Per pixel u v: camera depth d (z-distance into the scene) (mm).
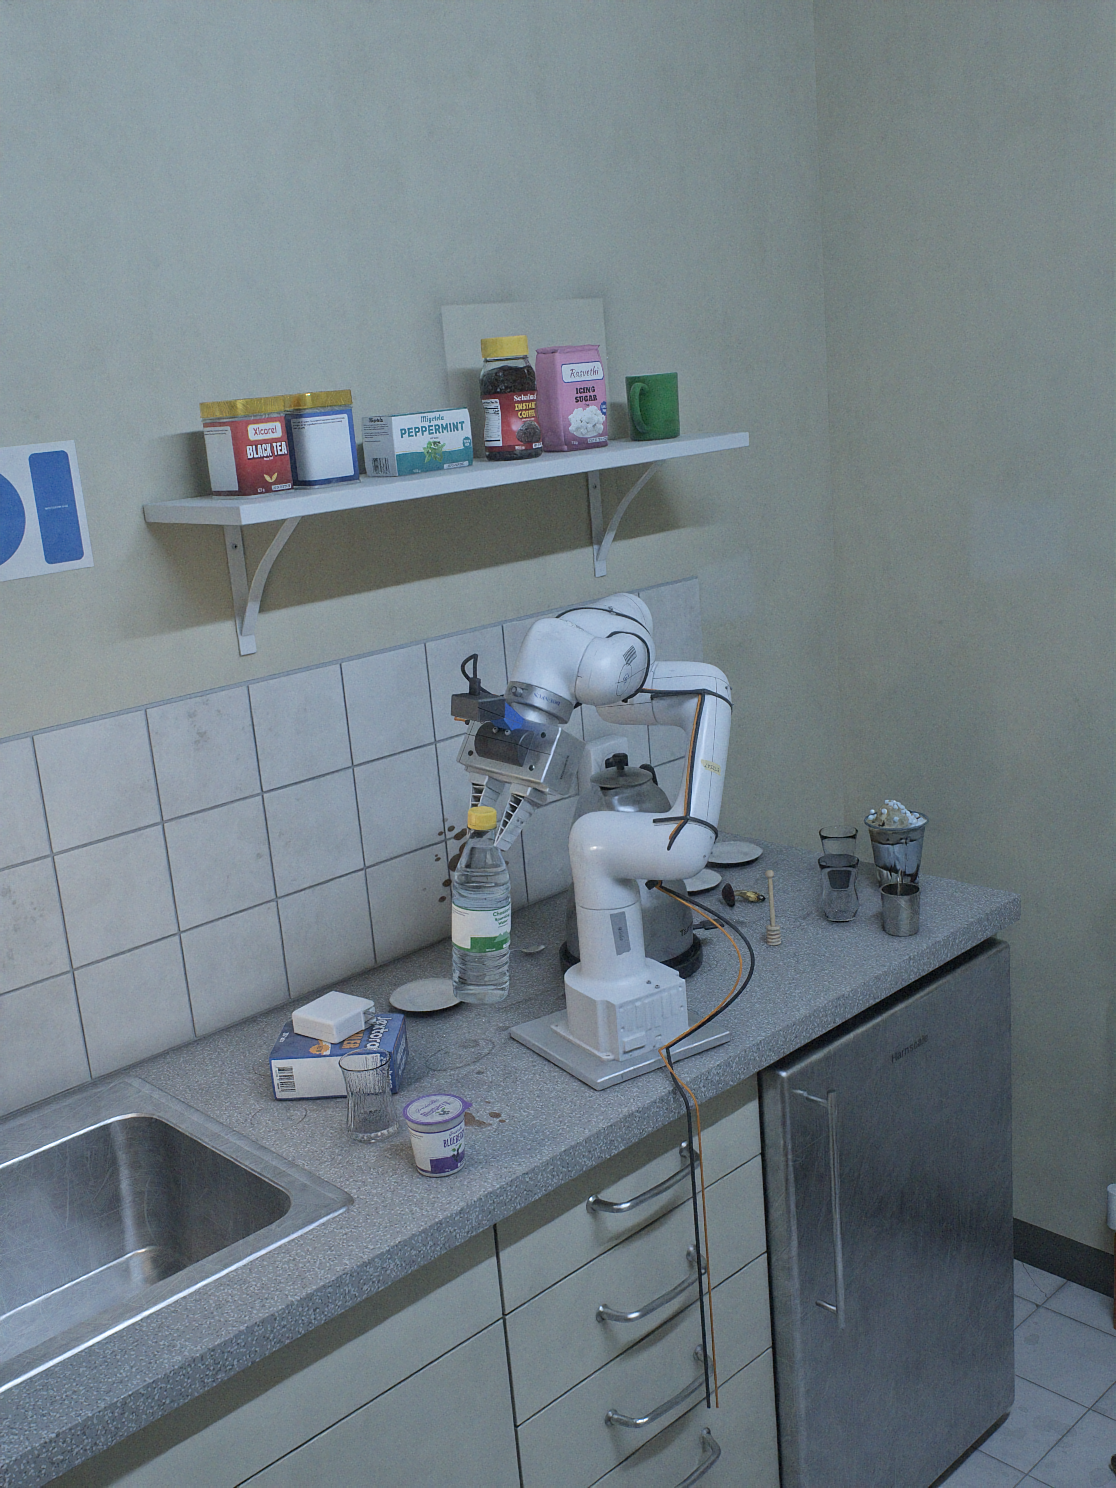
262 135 1936
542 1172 1647
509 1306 1695
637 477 2479
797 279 2696
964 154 2498
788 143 2635
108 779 1890
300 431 1872
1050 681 2604
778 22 2580
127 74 1804
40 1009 1865
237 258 1933
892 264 2639
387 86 2057
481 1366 1676
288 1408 1497
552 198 2282
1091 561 2501
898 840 2293
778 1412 2086
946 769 2796
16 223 1735
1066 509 2511
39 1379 1351
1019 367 2514
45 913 1854
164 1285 1472
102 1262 1823
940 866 2855
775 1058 1914
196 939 2005
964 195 2514
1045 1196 2855
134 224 1833
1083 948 2676
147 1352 1376
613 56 2332
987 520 2620
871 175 2629
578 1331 1780
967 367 2581
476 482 1959
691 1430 1955
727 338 2588
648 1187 1836
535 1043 1900
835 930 2213
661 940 2065
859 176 2646
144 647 1910
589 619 1757
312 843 2114
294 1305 1436
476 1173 1632
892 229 2624
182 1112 1822
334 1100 1825
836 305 2739
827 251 2727
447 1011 2049
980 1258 2343
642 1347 1865
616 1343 1830
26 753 1812
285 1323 1431
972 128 2478
